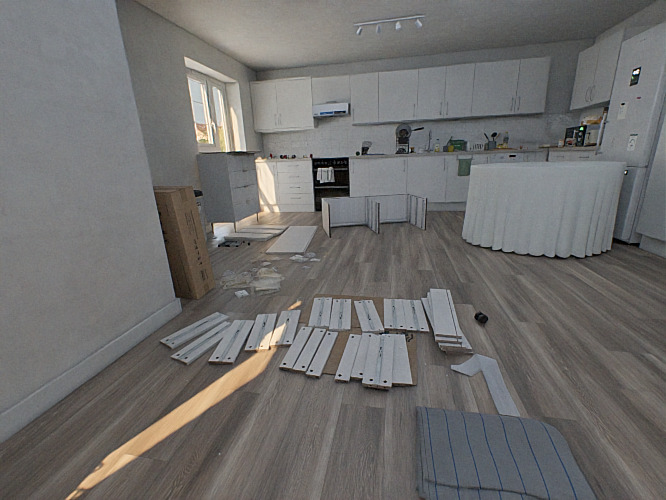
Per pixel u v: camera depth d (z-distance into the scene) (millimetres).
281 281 2353
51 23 1188
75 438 1060
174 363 1437
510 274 2313
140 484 899
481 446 931
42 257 1174
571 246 2568
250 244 3427
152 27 3099
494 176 2746
